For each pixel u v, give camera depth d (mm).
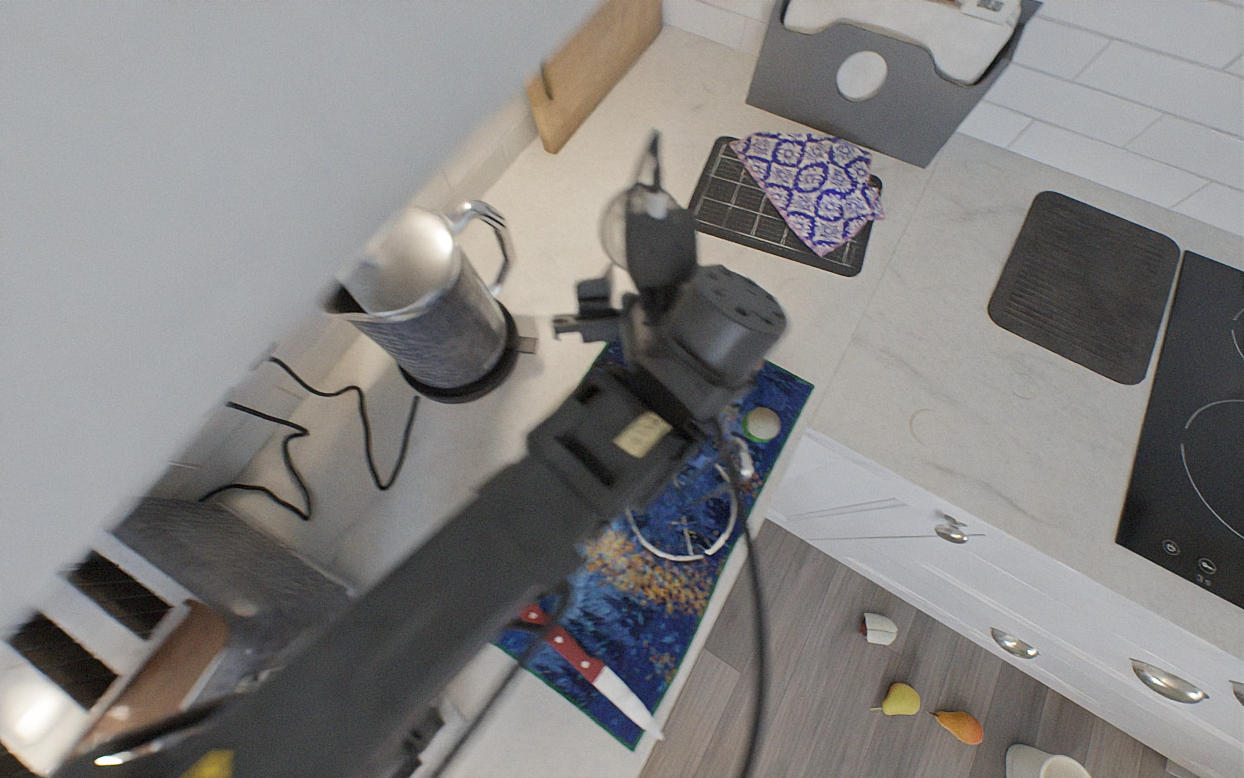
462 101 213
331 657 168
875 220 743
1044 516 577
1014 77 701
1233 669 540
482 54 210
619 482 213
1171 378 630
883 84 701
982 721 1248
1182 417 611
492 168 766
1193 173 681
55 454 143
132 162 121
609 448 224
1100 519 574
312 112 155
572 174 796
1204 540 557
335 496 613
